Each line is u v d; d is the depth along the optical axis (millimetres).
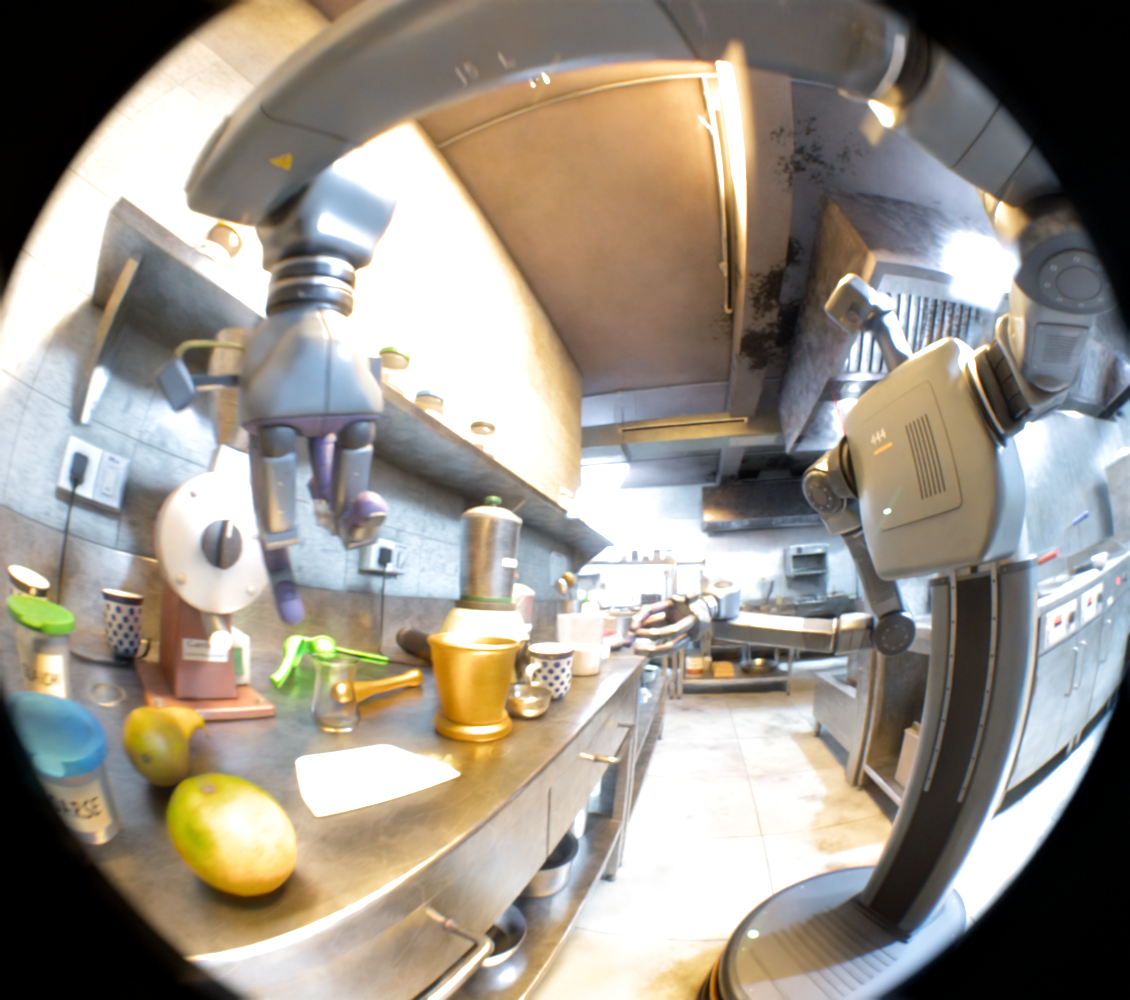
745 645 4390
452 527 1307
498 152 1171
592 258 1855
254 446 176
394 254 988
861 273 867
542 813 328
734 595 761
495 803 232
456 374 1364
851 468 510
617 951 406
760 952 203
